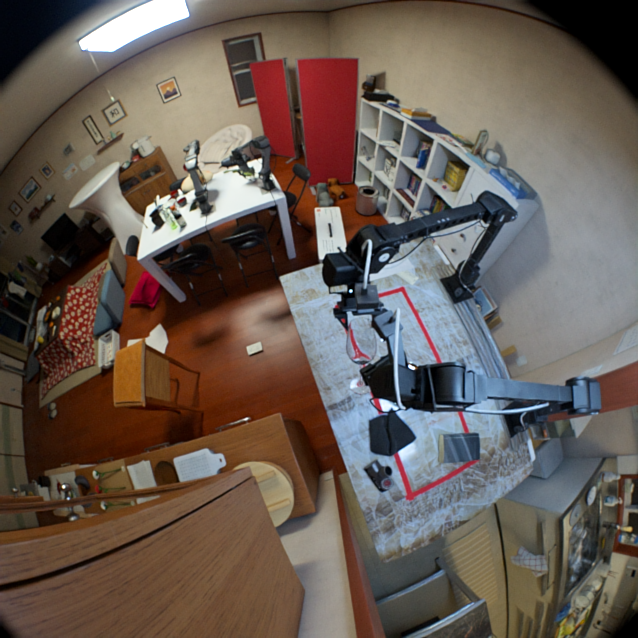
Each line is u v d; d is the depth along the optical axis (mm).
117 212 1890
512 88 370
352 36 868
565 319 910
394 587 1177
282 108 1920
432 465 765
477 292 1611
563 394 297
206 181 1314
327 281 509
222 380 1773
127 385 1035
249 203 1427
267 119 2164
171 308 2017
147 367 1128
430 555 1247
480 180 917
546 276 968
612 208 303
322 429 1626
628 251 310
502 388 320
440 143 1032
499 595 939
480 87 548
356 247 479
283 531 652
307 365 1773
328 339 940
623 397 284
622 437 473
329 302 990
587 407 262
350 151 1970
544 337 1134
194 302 2014
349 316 966
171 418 1697
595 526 454
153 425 1683
